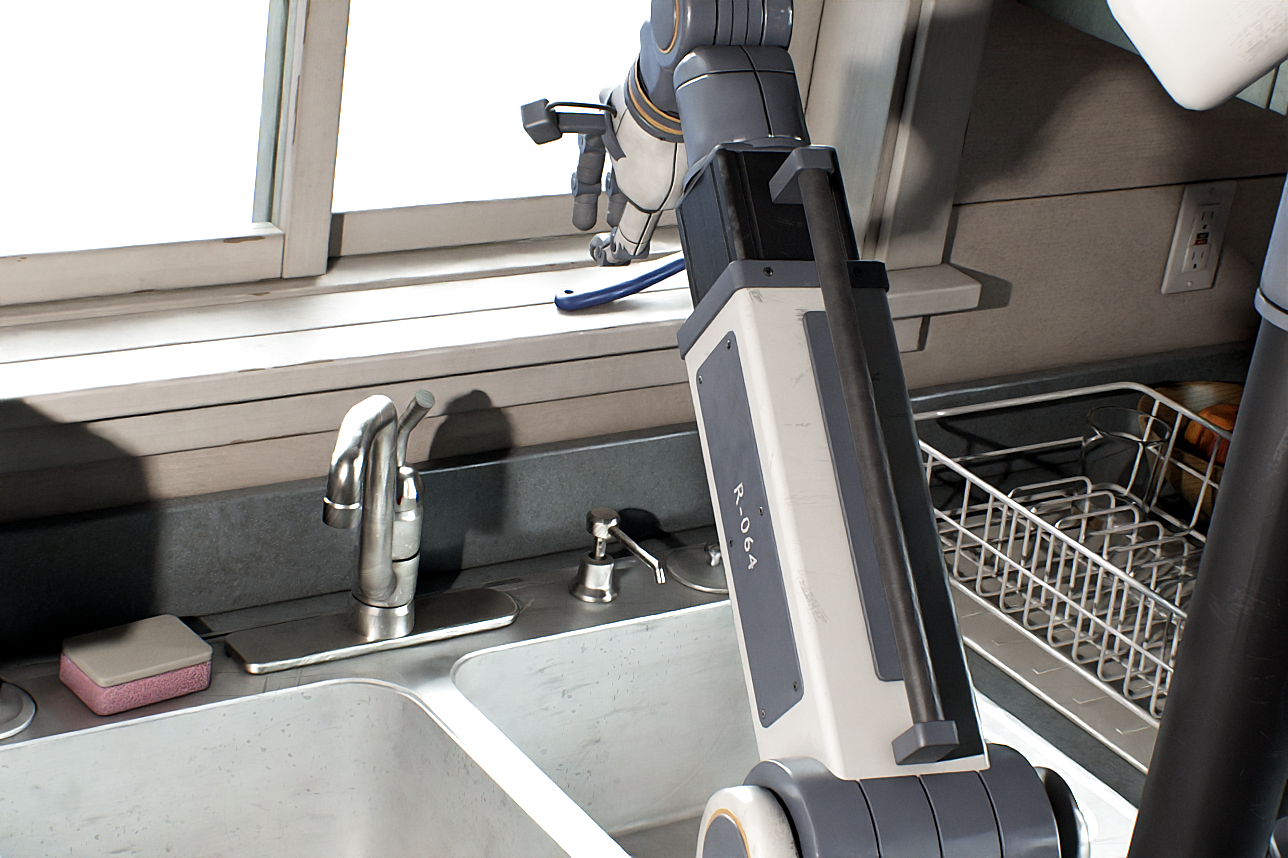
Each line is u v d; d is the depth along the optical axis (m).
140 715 1.839
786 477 1.239
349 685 1.928
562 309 2.067
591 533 2.081
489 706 2.020
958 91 2.225
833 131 2.277
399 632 1.973
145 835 1.871
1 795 1.788
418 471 2.051
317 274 2.031
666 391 2.196
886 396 1.278
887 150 2.229
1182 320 2.561
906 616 1.196
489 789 1.841
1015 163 2.330
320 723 1.928
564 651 2.046
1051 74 2.309
